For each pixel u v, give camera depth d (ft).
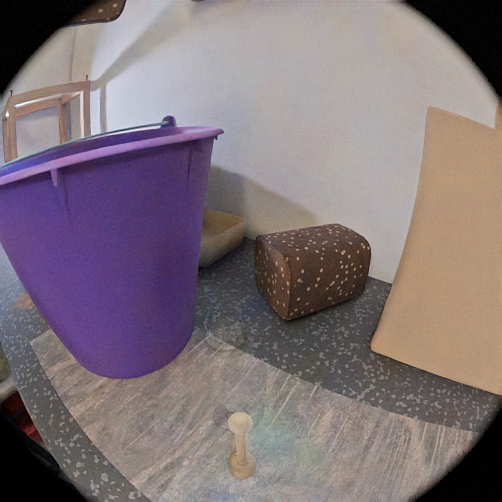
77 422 0.586
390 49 0.842
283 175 1.487
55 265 0.468
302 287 0.995
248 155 1.556
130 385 0.768
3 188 0.332
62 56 2.080
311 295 1.034
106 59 1.888
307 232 1.165
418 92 0.877
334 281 1.060
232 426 0.363
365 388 0.783
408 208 1.159
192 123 1.677
